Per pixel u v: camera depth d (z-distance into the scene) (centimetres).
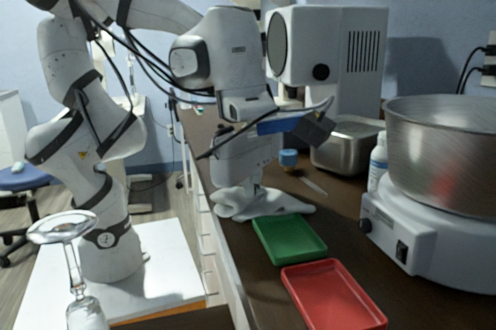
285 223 57.4
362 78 91.7
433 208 41.7
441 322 37.2
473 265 38.9
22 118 275.9
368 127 80.2
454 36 82.4
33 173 194.8
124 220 83.2
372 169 65.0
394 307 39.4
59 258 92.6
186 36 58.4
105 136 75.0
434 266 41.4
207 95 65.2
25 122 286.4
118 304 76.1
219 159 53.6
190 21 70.9
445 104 55.0
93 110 76.4
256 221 57.3
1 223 244.1
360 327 36.5
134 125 79.4
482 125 53.7
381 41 89.7
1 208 266.4
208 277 119.2
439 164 38.5
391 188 47.8
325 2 141.6
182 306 78.0
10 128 251.8
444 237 39.8
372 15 86.8
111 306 75.5
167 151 326.7
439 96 54.9
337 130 74.1
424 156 39.7
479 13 75.2
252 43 54.4
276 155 68.9
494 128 52.7
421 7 91.5
